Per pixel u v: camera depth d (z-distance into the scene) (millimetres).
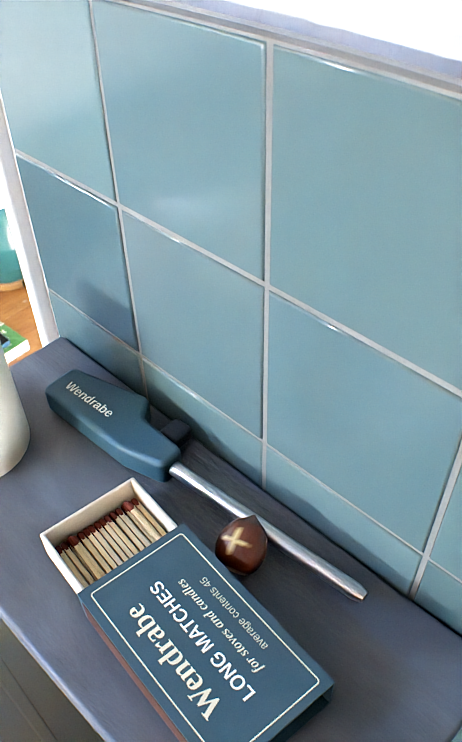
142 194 331
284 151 249
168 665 296
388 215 230
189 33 251
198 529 376
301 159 245
